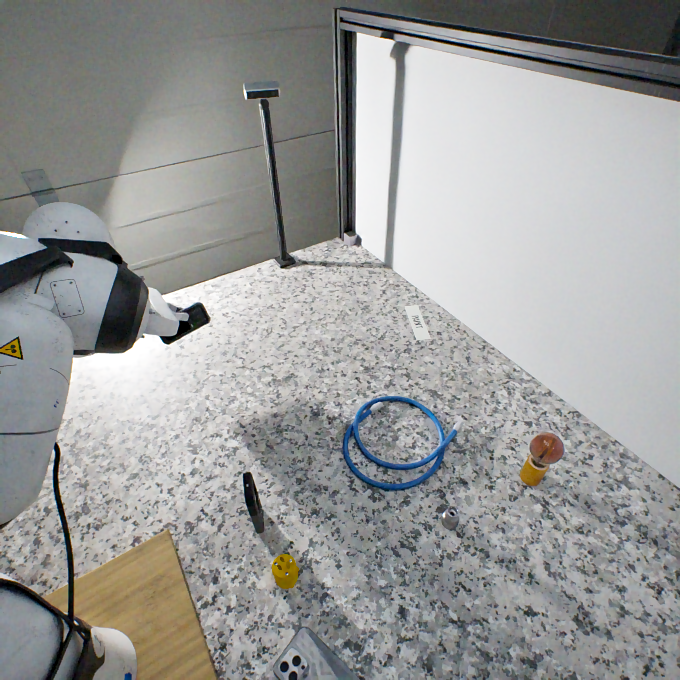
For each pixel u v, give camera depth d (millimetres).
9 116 1299
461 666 643
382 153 1230
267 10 1487
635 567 739
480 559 751
